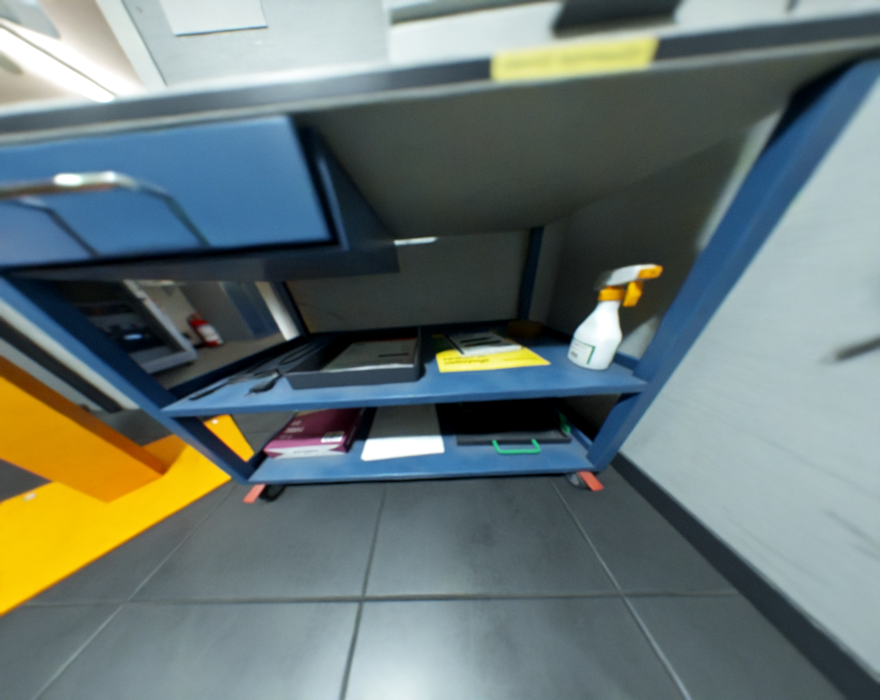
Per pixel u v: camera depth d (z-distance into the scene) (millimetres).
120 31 410
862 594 222
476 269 670
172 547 427
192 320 2027
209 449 394
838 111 153
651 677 254
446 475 449
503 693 251
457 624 304
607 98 159
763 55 136
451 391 320
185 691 268
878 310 198
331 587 352
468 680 261
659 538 383
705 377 332
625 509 434
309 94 144
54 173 166
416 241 625
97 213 181
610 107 168
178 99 145
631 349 451
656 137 211
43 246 195
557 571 351
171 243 194
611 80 144
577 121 180
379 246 361
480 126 178
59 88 1083
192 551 418
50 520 492
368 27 414
